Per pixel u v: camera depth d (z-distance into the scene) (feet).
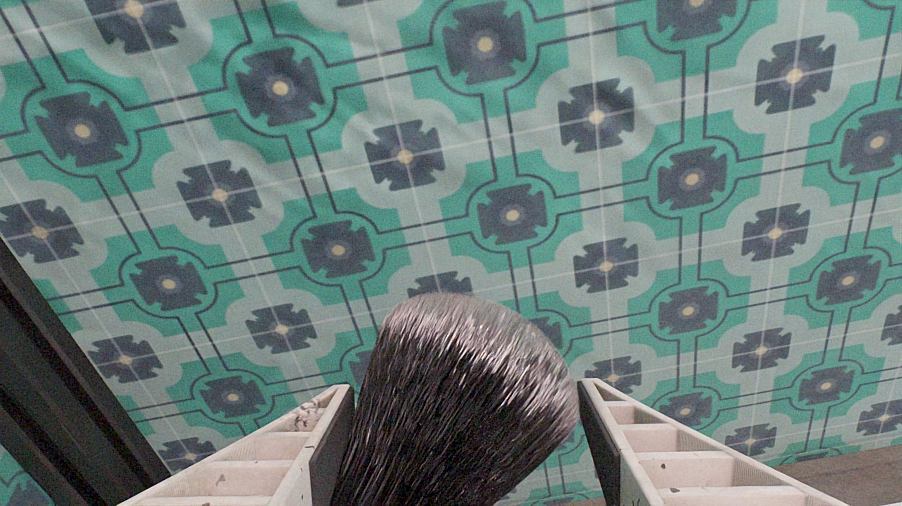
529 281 0.885
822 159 0.807
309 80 0.706
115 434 0.947
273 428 0.475
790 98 0.757
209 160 0.751
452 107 0.735
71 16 0.652
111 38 0.667
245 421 1.004
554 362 0.512
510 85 0.725
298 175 0.770
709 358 0.996
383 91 0.719
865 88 0.757
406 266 0.857
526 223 0.831
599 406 0.490
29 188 0.756
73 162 0.741
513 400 0.478
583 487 1.162
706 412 1.068
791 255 0.891
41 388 0.805
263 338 0.911
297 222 0.807
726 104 0.756
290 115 0.727
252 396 0.974
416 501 0.469
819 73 0.742
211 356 0.923
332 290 0.871
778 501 0.353
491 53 0.703
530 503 1.178
